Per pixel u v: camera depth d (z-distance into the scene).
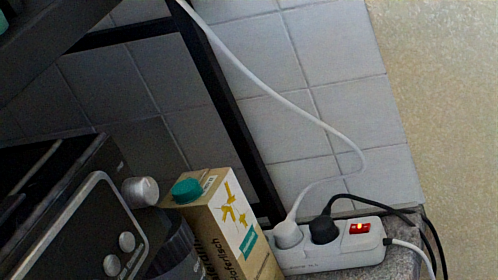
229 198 0.806
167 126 0.949
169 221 0.728
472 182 0.973
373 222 0.917
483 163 0.951
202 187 0.793
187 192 0.767
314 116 0.923
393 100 0.902
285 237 0.906
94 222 0.542
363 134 0.935
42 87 0.924
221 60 0.883
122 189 0.591
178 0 0.722
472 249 1.049
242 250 0.822
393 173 0.970
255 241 0.852
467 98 0.894
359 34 0.850
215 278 0.832
